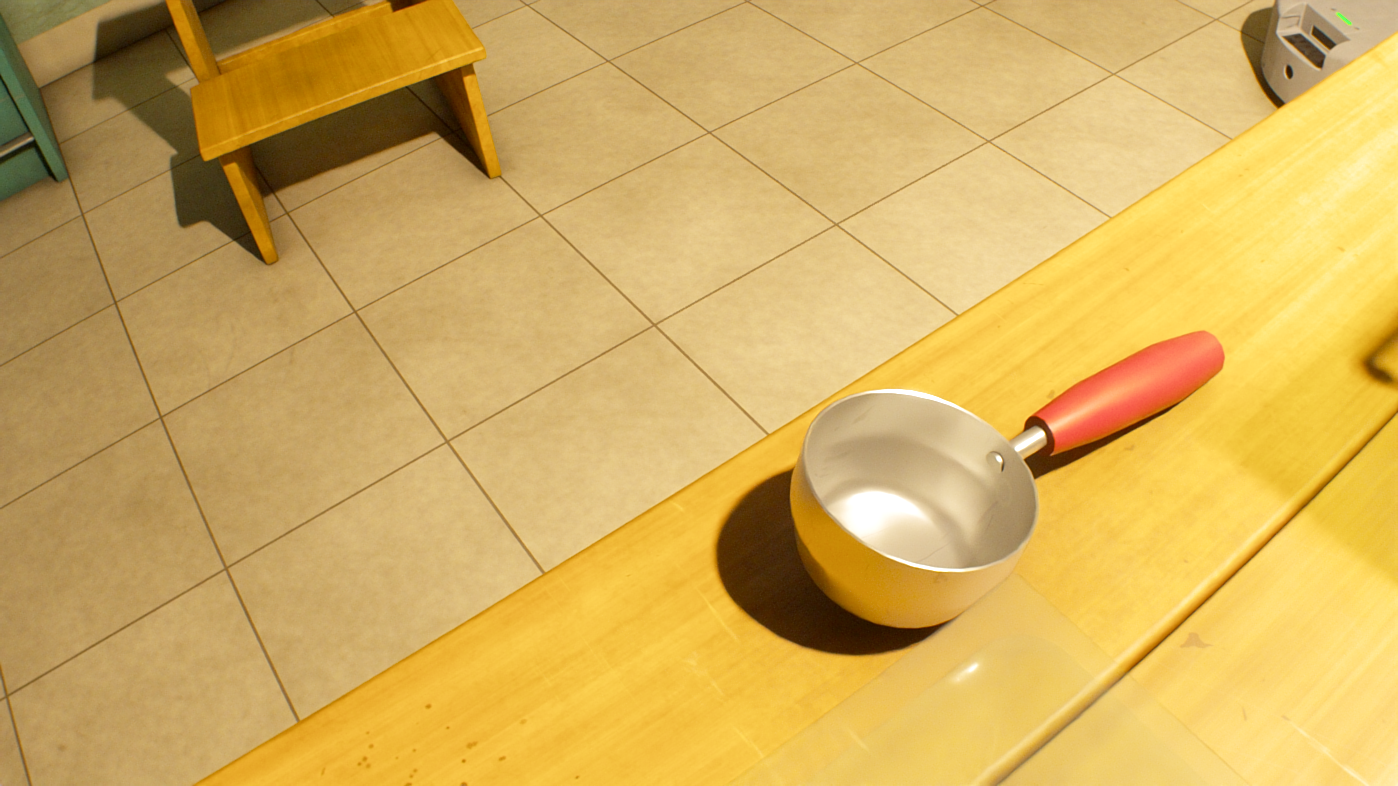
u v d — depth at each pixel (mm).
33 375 1485
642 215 1575
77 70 2143
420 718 347
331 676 1111
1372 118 517
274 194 1717
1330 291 436
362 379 1406
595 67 1868
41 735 1081
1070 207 1501
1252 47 1753
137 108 1983
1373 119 516
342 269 1565
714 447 1273
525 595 376
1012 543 348
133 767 1050
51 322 1564
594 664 356
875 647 350
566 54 1910
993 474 363
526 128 1760
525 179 1664
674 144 1687
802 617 360
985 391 418
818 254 1481
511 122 1777
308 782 334
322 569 1206
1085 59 1757
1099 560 362
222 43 2120
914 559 367
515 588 1168
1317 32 1543
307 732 346
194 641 1153
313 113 1427
